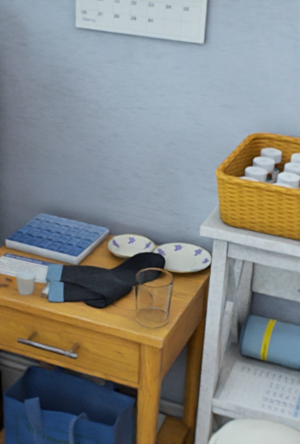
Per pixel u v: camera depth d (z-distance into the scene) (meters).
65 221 1.886
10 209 2.002
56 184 1.918
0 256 1.758
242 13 1.580
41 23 1.762
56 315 1.562
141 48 1.693
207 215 1.791
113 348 1.562
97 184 1.872
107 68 1.743
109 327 1.523
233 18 1.591
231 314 1.652
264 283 1.751
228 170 1.474
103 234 1.839
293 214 1.373
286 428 0.874
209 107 1.687
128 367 1.566
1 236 2.049
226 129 1.691
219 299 1.511
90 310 1.568
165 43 1.668
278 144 1.620
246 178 1.443
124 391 2.083
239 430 0.864
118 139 1.803
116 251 1.790
